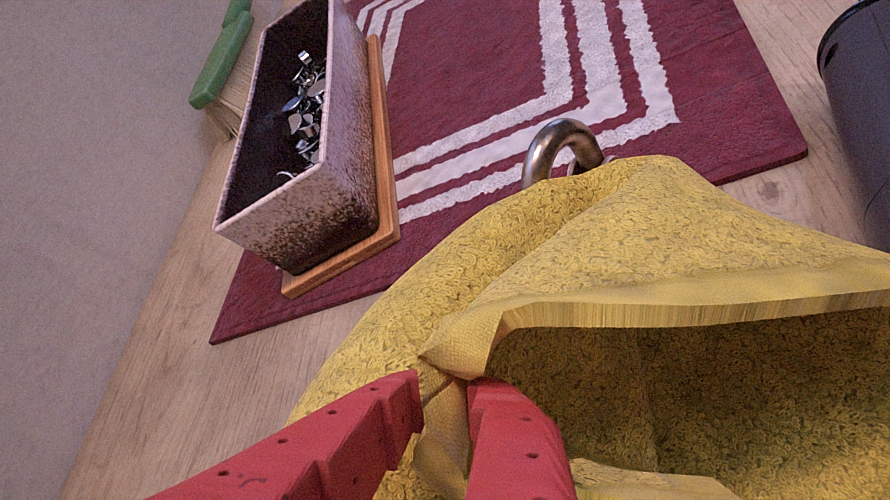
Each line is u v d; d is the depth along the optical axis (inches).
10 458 14.45
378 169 14.96
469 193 12.98
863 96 7.41
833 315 6.23
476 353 3.77
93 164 19.27
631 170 6.80
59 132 18.55
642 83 12.09
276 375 13.05
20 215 16.63
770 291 4.24
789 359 6.47
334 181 12.10
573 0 15.56
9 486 14.23
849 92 7.70
